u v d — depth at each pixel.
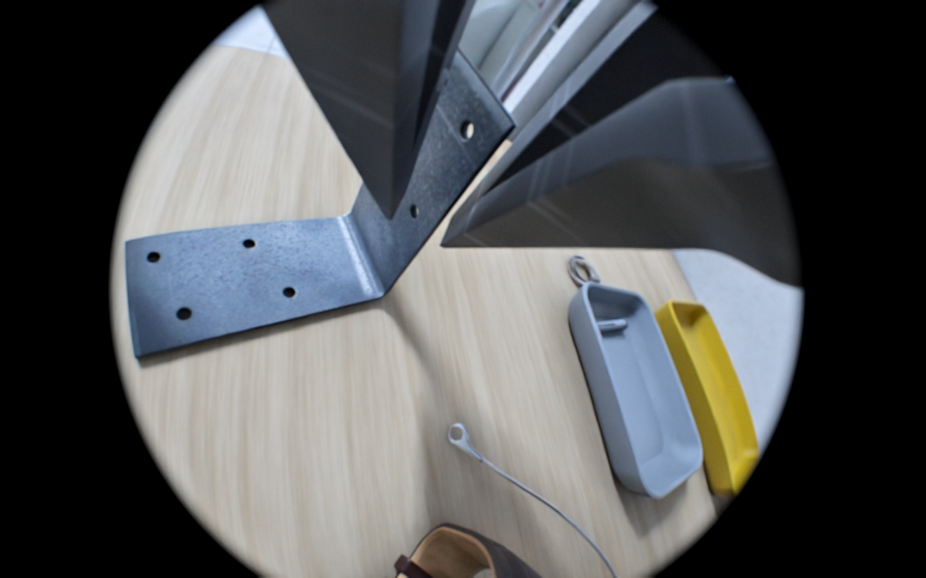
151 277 0.074
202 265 0.084
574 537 0.109
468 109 0.063
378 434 0.092
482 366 0.125
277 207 0.109
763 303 0.266
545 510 0.108
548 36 2.000
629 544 0.120
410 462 0.093
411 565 0.073
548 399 0.135
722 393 0.236
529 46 0.350
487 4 2.169
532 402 0.130
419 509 0.087
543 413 0.130
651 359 0.183
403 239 0.093
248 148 0.114
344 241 0.115
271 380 0.084
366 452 0.088
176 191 0.091
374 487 0.084
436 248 0.143
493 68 2.405
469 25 2.307
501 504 0.101
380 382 0.100
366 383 0.098
